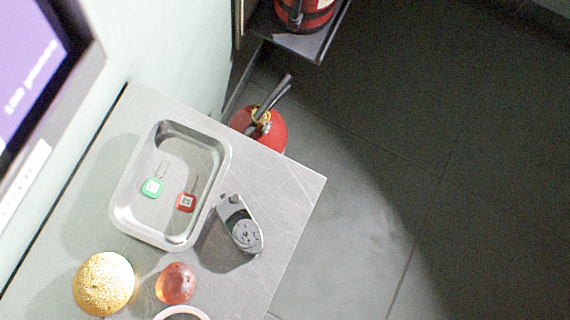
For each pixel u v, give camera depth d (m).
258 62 1.742
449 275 1.615
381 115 1.729
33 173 0.326
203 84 1.233
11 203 0.317
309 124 1.706
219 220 0.766
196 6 0.962
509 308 1.603
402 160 1.696
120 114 0.795
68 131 0.709
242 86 1.667
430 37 1.811
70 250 0.742
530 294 1.617
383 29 1.807
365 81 1.755
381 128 1.718
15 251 0.716
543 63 1.814
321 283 1.585
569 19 1.750
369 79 1.758
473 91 1.771
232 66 1.425
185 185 0.771
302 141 1.690
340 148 1.692
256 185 0.782
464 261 1.629
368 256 1.614
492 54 1.810
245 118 1.331
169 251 0.721
